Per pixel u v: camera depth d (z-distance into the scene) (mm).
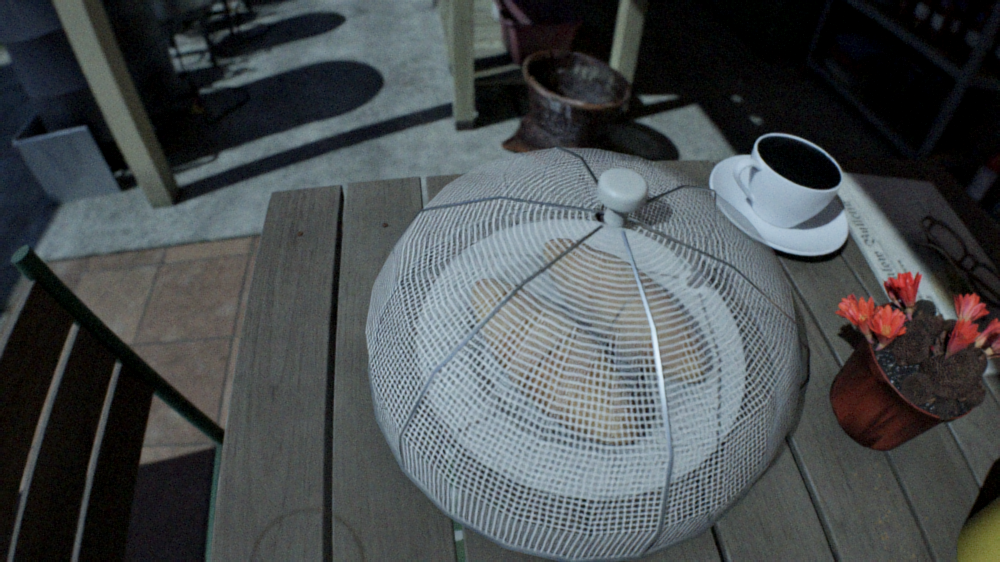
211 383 1190
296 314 413
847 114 2125
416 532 303
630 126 1939
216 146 1865
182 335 1282
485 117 1961
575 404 316
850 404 326
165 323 1307
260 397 363
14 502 297
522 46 1813
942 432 332
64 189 1624
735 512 306
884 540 282
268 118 1987
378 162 1769
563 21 1934
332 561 305
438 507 311
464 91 1768
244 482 319
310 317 412
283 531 299
